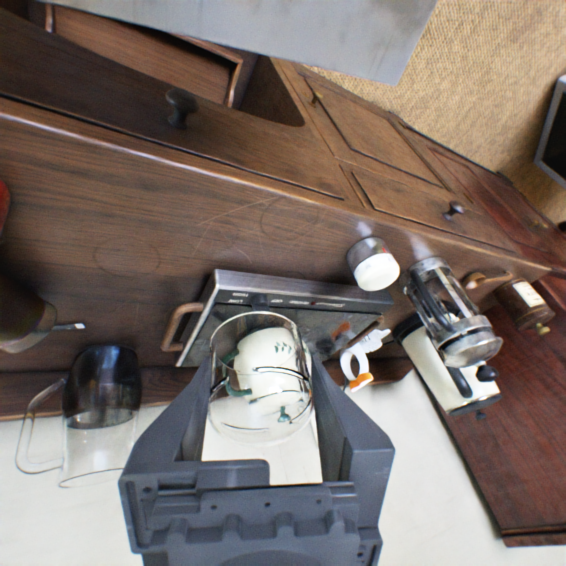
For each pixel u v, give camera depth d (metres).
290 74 0.802
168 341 0.474
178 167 0.296
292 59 0.226
